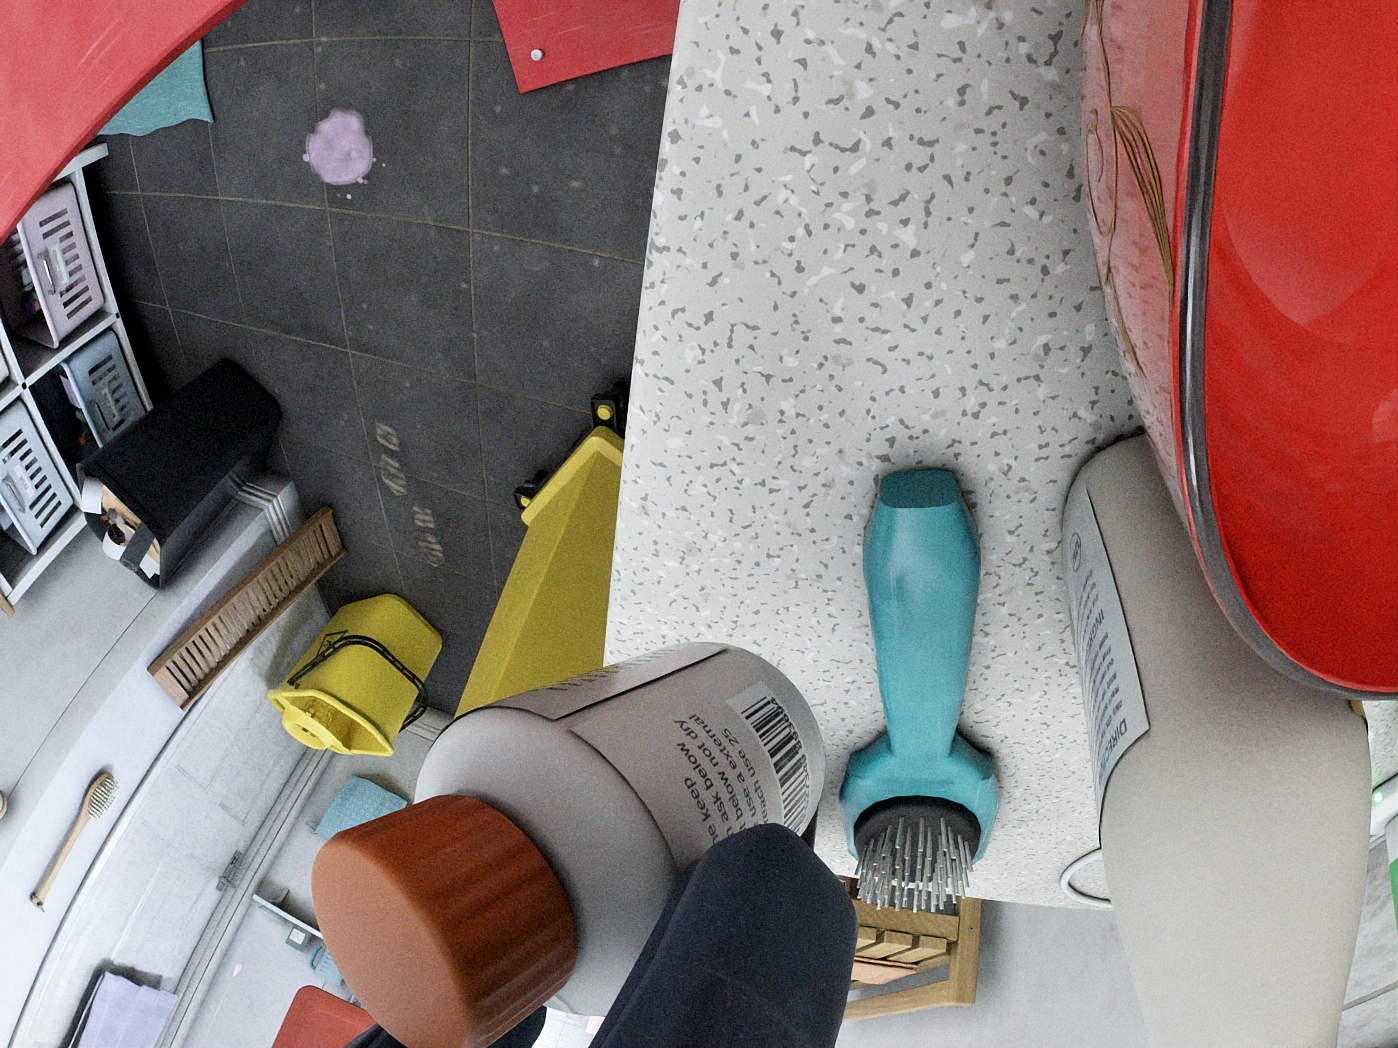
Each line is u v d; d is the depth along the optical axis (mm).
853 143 96
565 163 936
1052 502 130
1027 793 212
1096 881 261
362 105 928
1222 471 68
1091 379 110
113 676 1136
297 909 1748
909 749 179
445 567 1732
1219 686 68
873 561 133
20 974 664
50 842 876
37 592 1218
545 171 951
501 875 55
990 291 105
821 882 57
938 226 101
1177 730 69
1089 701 103
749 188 105
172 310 1366
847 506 145
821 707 201
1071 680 165
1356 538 65
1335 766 51
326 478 1624
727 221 110
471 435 1373
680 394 137
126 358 1384
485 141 936
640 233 987
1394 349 64
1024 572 144
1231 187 63
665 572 176
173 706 1329
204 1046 1259
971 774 187
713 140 101
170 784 1393
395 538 1711
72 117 148
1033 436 121
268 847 1833
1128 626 88
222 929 1562
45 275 1026
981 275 104
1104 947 419
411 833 55
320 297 1224
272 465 1663
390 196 1036
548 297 1104
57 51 129
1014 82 82
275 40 861
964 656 146
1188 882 58
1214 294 72
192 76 914
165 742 1303
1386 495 65
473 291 1133
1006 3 74
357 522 1716
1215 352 74
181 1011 1285
